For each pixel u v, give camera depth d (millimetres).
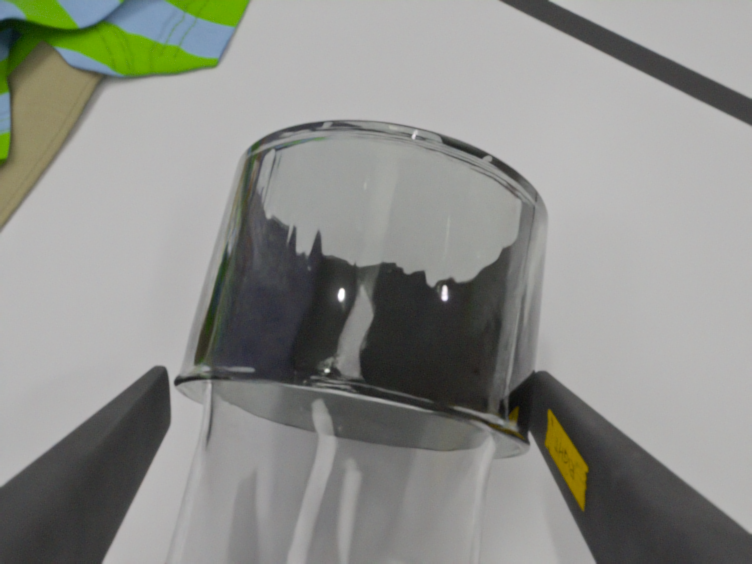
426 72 258
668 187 227
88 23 250
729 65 255
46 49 251
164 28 260
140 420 123
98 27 255
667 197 225
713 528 87
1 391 197
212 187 232
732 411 188
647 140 238
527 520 175
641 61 257
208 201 229
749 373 194
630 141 238
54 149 239
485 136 241
